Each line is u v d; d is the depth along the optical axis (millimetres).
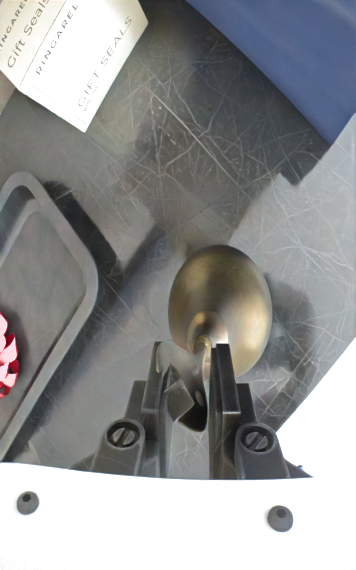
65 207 264
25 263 271
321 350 228
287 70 194
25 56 173
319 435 1092
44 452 280
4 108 274
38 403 278
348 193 220
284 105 226
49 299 267
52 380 274
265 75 228
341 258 223
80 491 53
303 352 231
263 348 229
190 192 243
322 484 54
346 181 220
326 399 1083
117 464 79
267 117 229
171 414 104
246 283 213
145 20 238
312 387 231
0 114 275
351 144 217
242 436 91
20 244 271
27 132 269
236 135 234
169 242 248
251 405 110
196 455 251
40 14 170
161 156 246
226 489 54
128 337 257
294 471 84
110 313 260
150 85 245
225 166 237
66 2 167
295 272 230
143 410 94
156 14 242
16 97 270
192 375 128
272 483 55
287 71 194
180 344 222
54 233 264
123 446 86
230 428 94
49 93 198
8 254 274
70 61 198
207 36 235
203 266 219
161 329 252
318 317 228
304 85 191
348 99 160
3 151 275
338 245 223
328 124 201
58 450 277
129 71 248
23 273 272
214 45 234
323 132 215
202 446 249
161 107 244
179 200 245
